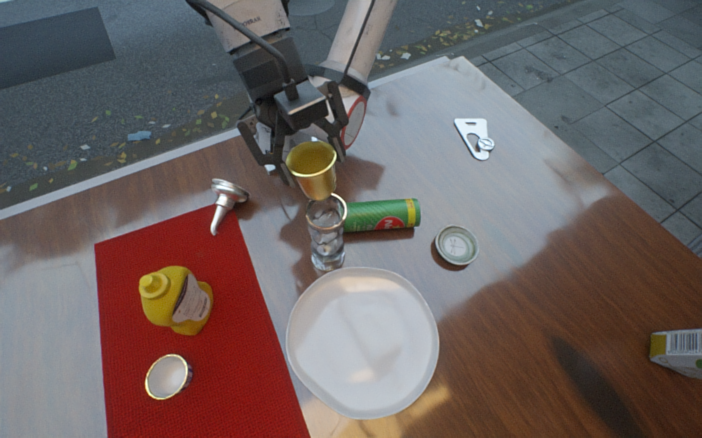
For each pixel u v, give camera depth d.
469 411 0.540
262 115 0.369
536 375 0.572
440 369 0.571
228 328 0.591
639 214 0.759
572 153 0.852
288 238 0.693
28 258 0.649
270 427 0.516
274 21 0.318
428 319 0.595
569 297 0.648
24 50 2.531
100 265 0.644
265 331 0.591
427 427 0.526
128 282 0.628
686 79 2.459
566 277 0.670
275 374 0.555
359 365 0.563
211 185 0.684
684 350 0.522
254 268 0.656
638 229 0.738
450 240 0.696
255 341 0.581
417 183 0.782
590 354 0.594
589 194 0.784
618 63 2.536
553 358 0.588
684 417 0.547
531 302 0.640
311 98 0.306
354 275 0.641
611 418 0.542
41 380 0.540
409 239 0.703
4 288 0.617
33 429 0.506
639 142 2.091
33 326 0.584
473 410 0.541
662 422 0.542
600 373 0.577
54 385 0.537
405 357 0.572
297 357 0.559
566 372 0.576
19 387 0.534
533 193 0.780
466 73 1.013
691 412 0.551
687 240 1.722
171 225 0.696
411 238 0.704
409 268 0.668
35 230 0.681
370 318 0.606
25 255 0.652
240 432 0.511
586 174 0.817
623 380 0.573
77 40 2.623
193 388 0.540
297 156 0.439
